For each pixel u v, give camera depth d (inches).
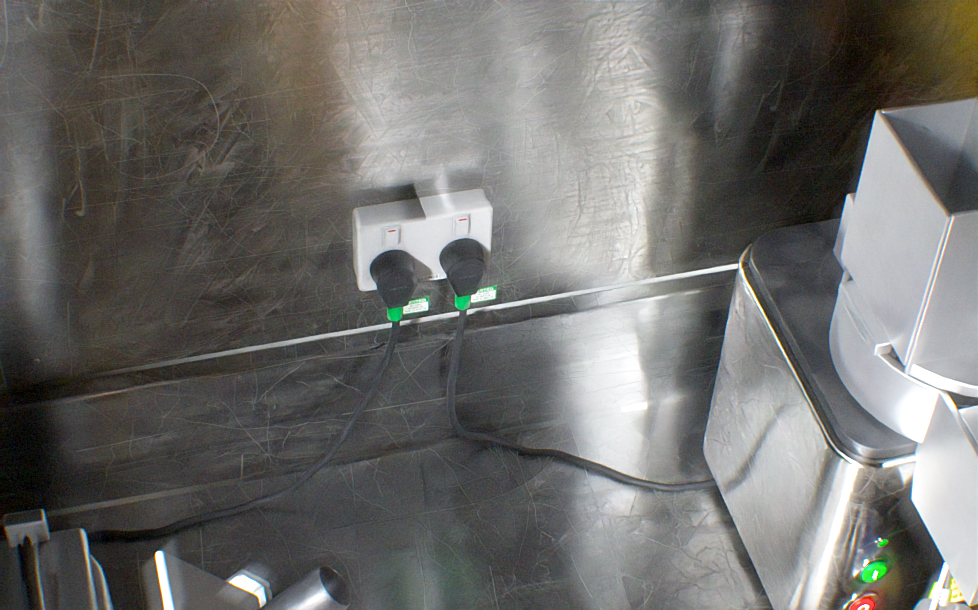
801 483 53.59
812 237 56.57
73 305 55.04
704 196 59.49
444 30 51.29
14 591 52.90
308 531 60.59
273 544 60.12
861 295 50.31
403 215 55.20
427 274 57.01
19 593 52.86
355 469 62.69
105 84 49.24
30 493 59.58
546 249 59.22
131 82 49.46
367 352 59.14
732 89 56.22
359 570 59.48
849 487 51.15
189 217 53.77
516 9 51.46
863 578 54.29
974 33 57.36
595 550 60.48
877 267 48.93
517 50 52.61
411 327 59.72
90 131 50.29
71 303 54.95
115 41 48.28
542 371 62.40
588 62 53.72
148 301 55.84
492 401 62.84
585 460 63.05
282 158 53.12
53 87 48.79
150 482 60.90
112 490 60.65
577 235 59.15
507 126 54.72
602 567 59.96
